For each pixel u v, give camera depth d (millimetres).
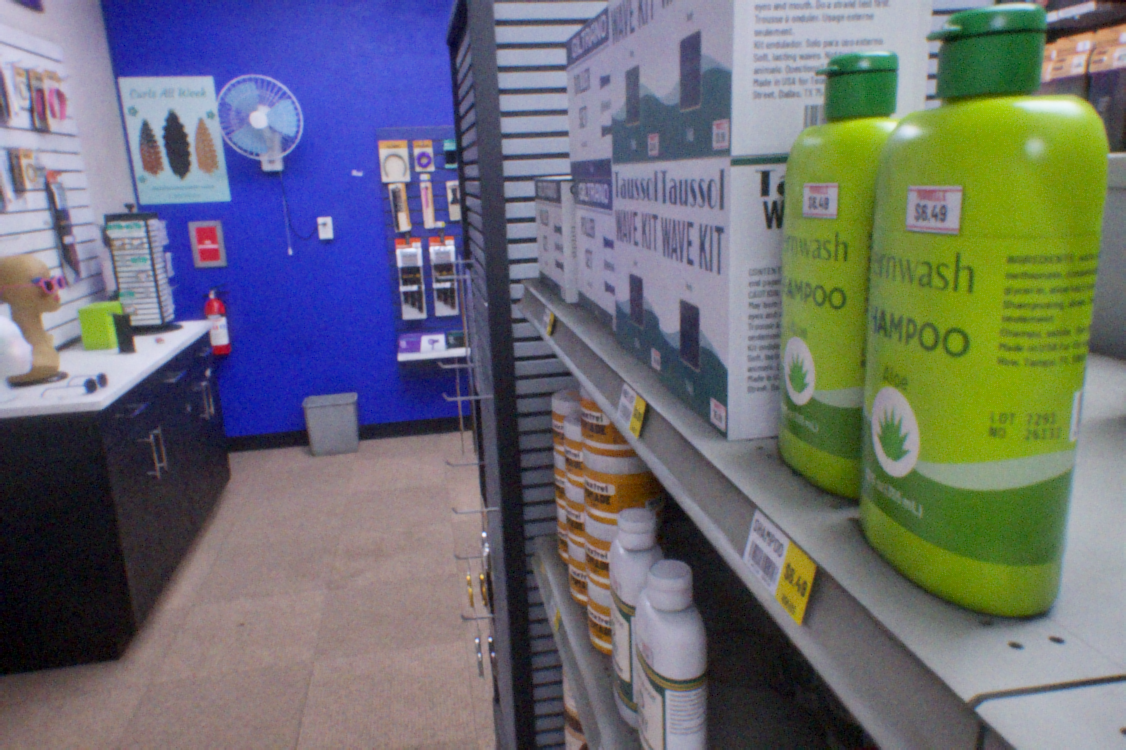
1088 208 221
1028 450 235
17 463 2597
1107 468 364
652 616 644
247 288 4688
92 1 4141
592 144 732
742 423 417
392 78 4561
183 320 4671
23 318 2803
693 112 433
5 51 3151
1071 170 218
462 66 1433
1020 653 234
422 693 2534
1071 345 229
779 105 382
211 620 3019
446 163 4647
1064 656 232
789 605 314
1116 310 553
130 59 4331
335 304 4790
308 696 2548
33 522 2646
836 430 337
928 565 262
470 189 1495
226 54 4399
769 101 381
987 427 238
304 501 4091
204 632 2941
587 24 713
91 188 3891
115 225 3570
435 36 4549
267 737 2373
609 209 684
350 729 2387
